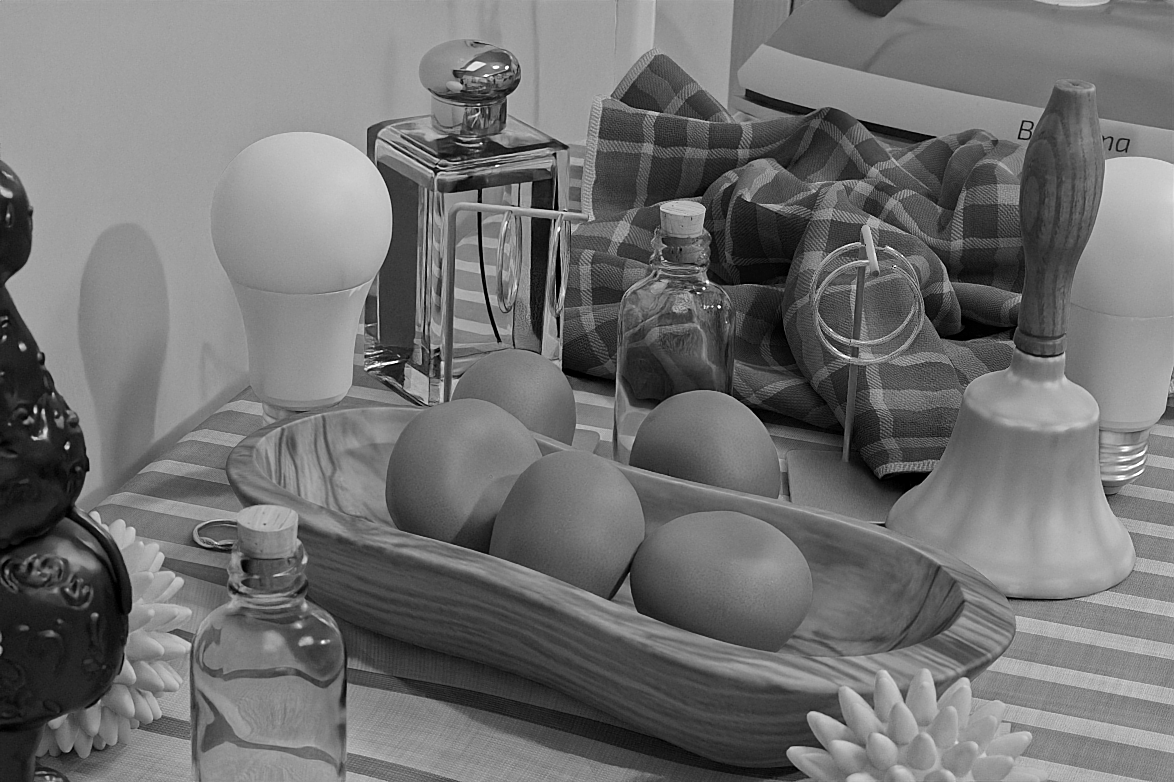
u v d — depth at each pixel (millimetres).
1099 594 950
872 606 873
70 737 804
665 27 1659
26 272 995
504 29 1406
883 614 869
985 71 1396
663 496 909
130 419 1089
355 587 868
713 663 788
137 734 837
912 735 732
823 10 1446
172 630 896
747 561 842
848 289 1074
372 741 839
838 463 1032
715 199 1179
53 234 1009
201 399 1145
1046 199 921
